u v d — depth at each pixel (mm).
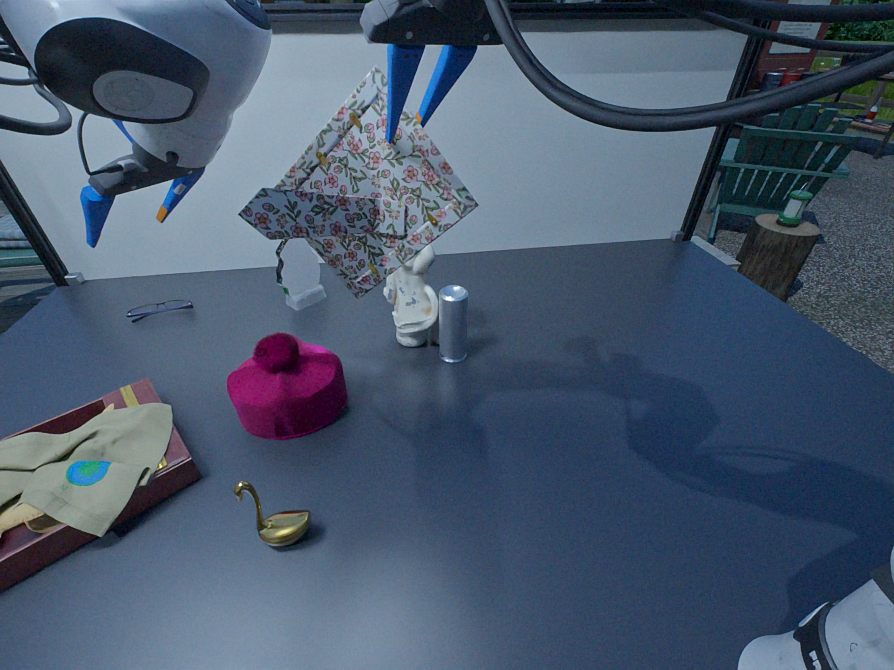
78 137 402
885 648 312
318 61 965
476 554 565
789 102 151
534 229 1297
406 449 706
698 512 612
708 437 722
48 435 663
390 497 634
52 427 707
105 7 286
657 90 1110
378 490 644
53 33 277
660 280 1161
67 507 566
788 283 2380
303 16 890
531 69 206
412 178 465
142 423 659
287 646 483
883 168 4693
